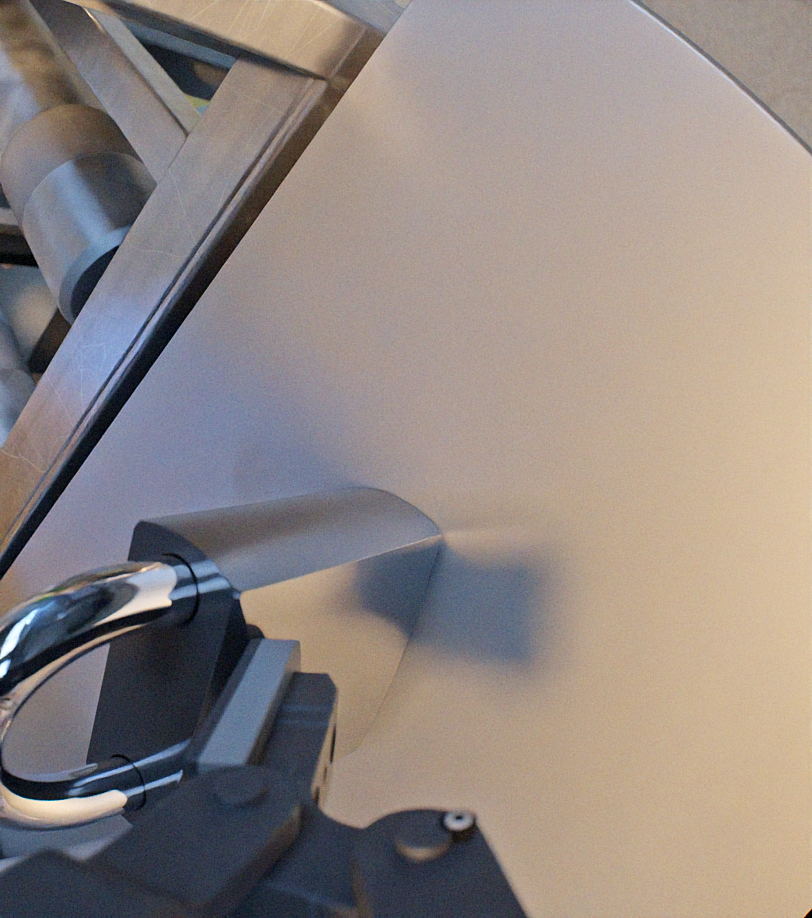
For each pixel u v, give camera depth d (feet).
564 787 0.365
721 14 1.869
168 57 2.288
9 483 0.885
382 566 0.414
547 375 0.410
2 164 0.907
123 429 0.717
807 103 1.660
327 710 0.295
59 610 0.318
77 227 0.784
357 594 0.400
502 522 0.426
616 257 0.378
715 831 0.278
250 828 0.193
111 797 0.370
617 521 0.369
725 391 0.324
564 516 0.395
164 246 0.682
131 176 0.828
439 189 0.472
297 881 0.183
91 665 0.748
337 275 0.535
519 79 0.424
